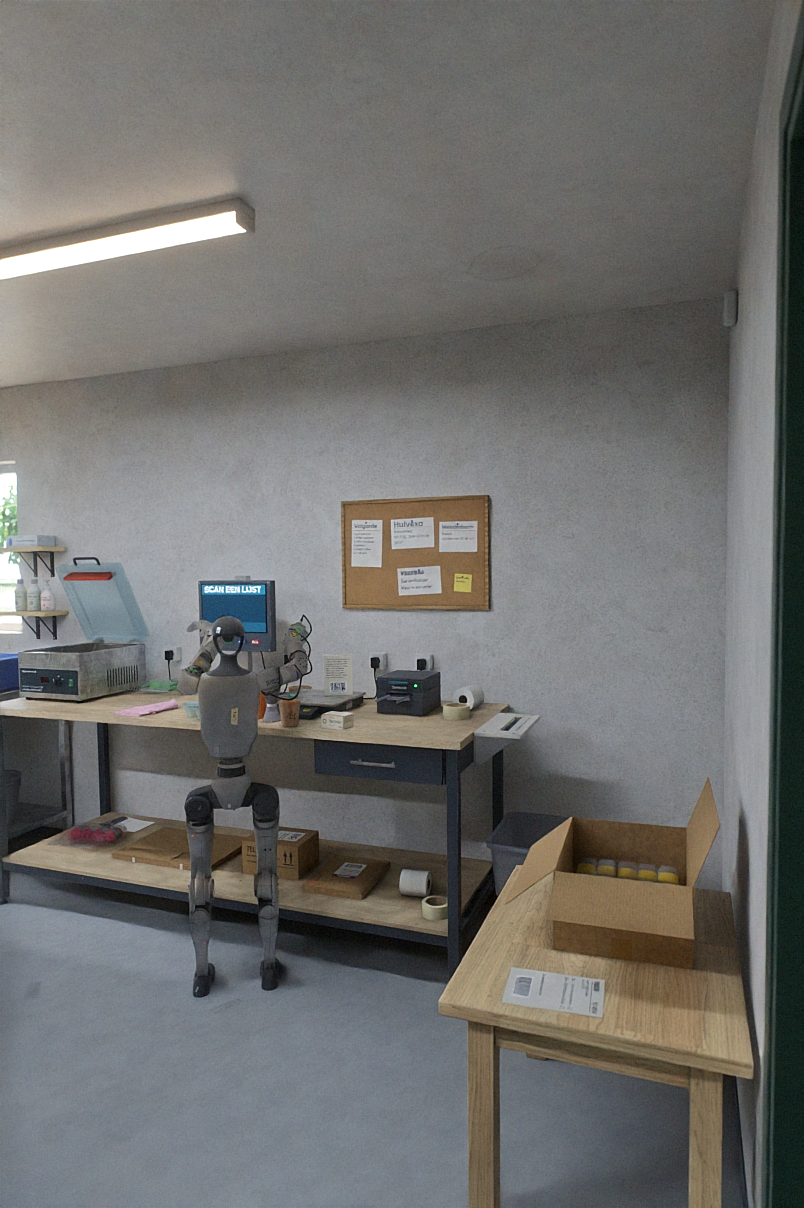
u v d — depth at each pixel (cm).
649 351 296.5
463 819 334.8
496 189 203.5
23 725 423.7
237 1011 254.7
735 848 222.4
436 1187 181.3
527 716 296.4
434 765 260.3
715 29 143.7
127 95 161.7
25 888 356.0
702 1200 151.0
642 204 212.9
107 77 155.7
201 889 263.0
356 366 340.5
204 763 382.0
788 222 109.4
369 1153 192.1
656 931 163.5
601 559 307.5
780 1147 116.8
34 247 231.9
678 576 297.5
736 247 242.3
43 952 295.7
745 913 183.5
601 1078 219.3
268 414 357.7
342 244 236.9
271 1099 212.1
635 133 177.9
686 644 297.8
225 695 258.1
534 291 279.0
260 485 361.4
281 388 354.5
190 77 156.0
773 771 116.7
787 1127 116.3
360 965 283.4
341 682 316.8
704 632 295.3
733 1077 212.7
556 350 309.1
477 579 324.9
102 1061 229.4
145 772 395.4
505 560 321.5
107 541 395.6
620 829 218.8
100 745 396.1
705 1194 150.7
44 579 412.3
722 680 293.9
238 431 364.0
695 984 168.6
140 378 382.4
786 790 113.6
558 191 205.0
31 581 403.0
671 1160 188.8
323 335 328.5
